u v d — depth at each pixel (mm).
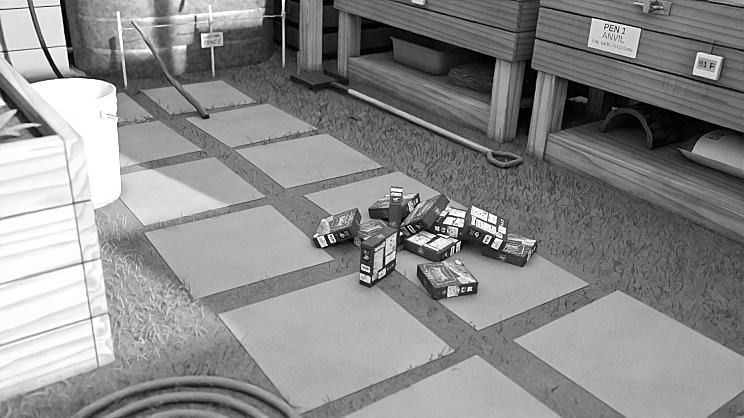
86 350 1569
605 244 2252
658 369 1682
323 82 3640
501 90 2976
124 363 1608
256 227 2253
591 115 3447
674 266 2142
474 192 2577
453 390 1584
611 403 1566
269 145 2913
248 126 3112
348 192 2525
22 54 3409
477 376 1632
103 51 3639
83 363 1577
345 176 2661
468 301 1915
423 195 2528
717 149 2521
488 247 2128
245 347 1694
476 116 3145
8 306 1427
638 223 2400
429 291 1938
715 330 1844
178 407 1503
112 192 2370
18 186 1352
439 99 3320
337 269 2023
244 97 3494
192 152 2813
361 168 2731
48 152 1361
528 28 2853
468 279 1946
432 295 1919
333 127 3155
